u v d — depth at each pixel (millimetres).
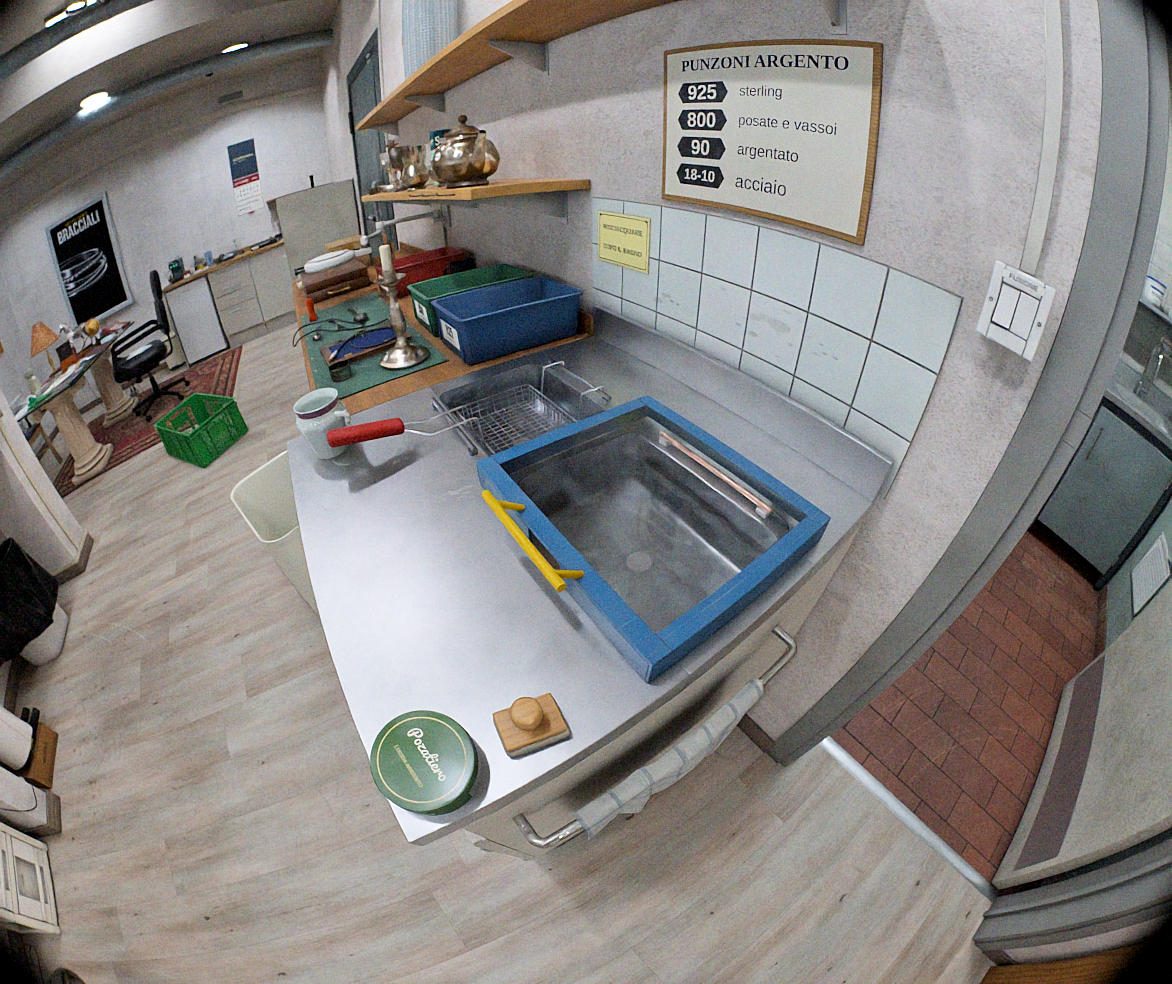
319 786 899
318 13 1744
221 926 480
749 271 582
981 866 535
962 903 473
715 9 377
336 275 1365
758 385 637
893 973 394
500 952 605
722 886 719
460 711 345
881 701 1046
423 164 952
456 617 422
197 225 3017
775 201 488
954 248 326
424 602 435
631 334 844
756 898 678
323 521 525
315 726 1041
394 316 813
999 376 337
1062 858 301
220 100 2345
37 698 765
